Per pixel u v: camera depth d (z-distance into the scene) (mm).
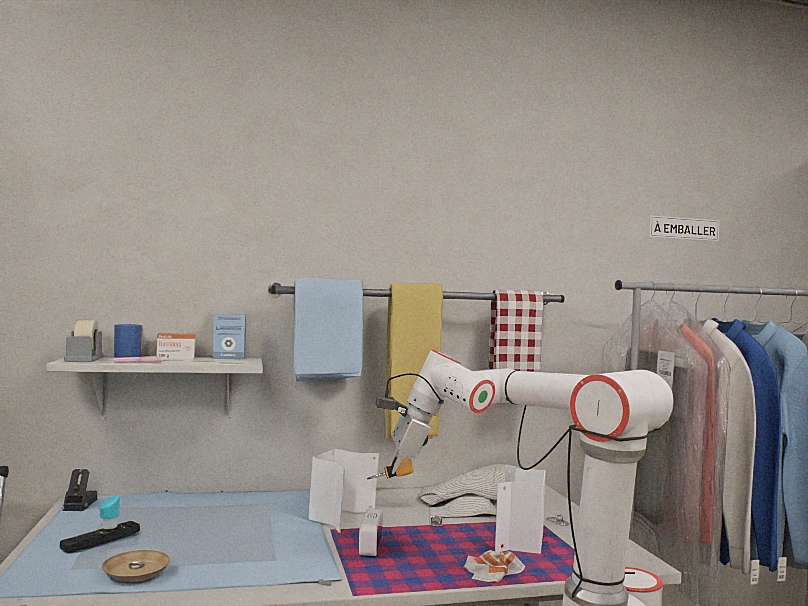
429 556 1680
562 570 1613
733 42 2545
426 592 1474
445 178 2297
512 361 2205
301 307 2029
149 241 2087
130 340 1984
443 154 2294
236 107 2138
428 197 2285
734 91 2549
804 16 2618
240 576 1516
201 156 2117
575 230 2409
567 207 2400
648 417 1167
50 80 2013
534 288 2377
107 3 2045
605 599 1169
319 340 2038
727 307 2557
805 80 2623
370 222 2242
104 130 2051
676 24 2488
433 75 2281
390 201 2256
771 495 1942
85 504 1917
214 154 2126
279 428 2187
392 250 2260
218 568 1559
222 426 2146
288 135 2177
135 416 2087
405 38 2257
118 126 2060
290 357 2191
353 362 2047
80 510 1903
